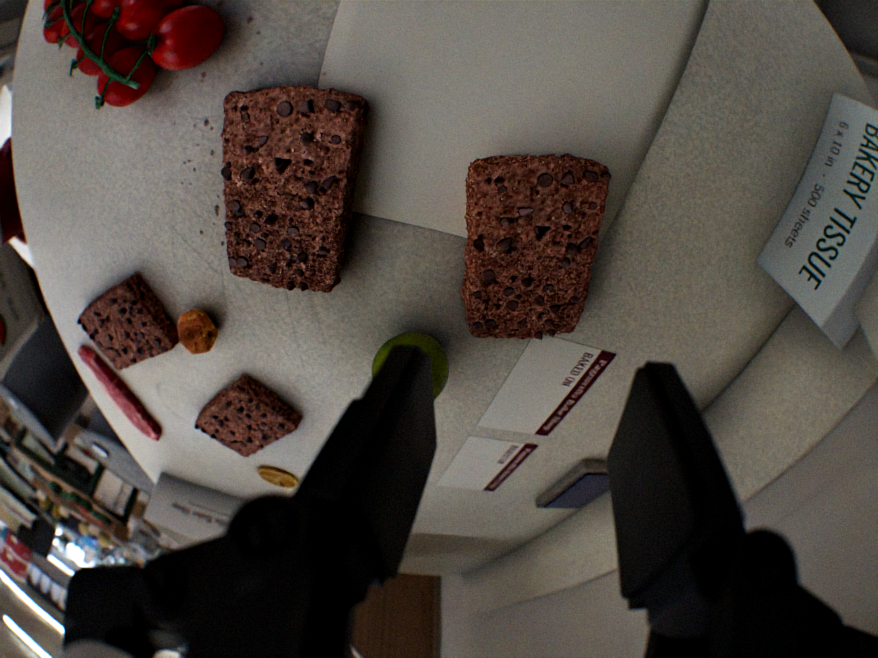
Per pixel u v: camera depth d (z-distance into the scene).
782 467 0.165
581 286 0.166
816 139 0.093
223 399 0.231
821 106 0.076
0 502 1.596
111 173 0.122
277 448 0.303
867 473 0.092
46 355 0.859
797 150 0.104
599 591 0.340
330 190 0.131
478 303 0.172
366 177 0.142
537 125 0.125
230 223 0.140
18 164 0.089
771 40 0.065
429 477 0.332
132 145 0.115
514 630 0.475
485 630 0.566
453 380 0.234
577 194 0.132
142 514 2.883
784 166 0.114
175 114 0.110
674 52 0.091
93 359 0.215
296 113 0.108
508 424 0.268
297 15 0.089
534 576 0.452
